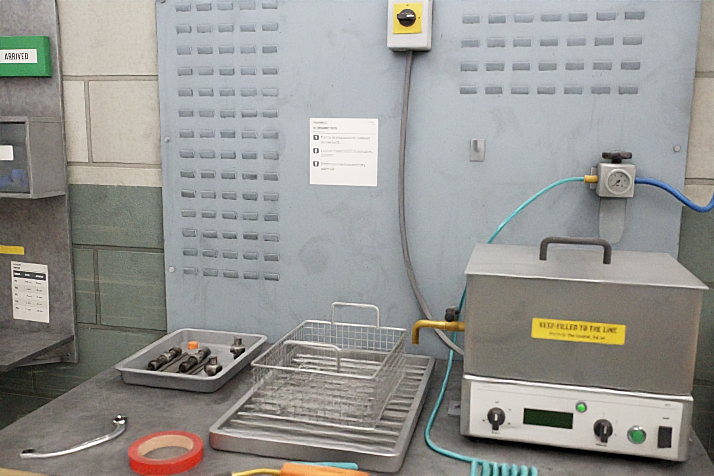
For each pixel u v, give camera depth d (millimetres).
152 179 1560
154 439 1026
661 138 1267
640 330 962
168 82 1490
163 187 1535
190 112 1484
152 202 1570
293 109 1431
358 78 1387
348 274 1461
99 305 1651
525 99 1315
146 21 1501
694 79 1256
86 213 1618
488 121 1338
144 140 1549
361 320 1471
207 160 1498
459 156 1363
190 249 1537
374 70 1377
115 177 1583
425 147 1377
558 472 974
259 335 1483
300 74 1415
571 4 1268
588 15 1263
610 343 975
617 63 1265
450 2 1319
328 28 1385
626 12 1242
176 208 1535
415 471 971
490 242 1278
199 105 1481
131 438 1062
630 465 997
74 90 1572
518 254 1159
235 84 1453
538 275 993
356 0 1363
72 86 1572
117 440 1055
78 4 1534
